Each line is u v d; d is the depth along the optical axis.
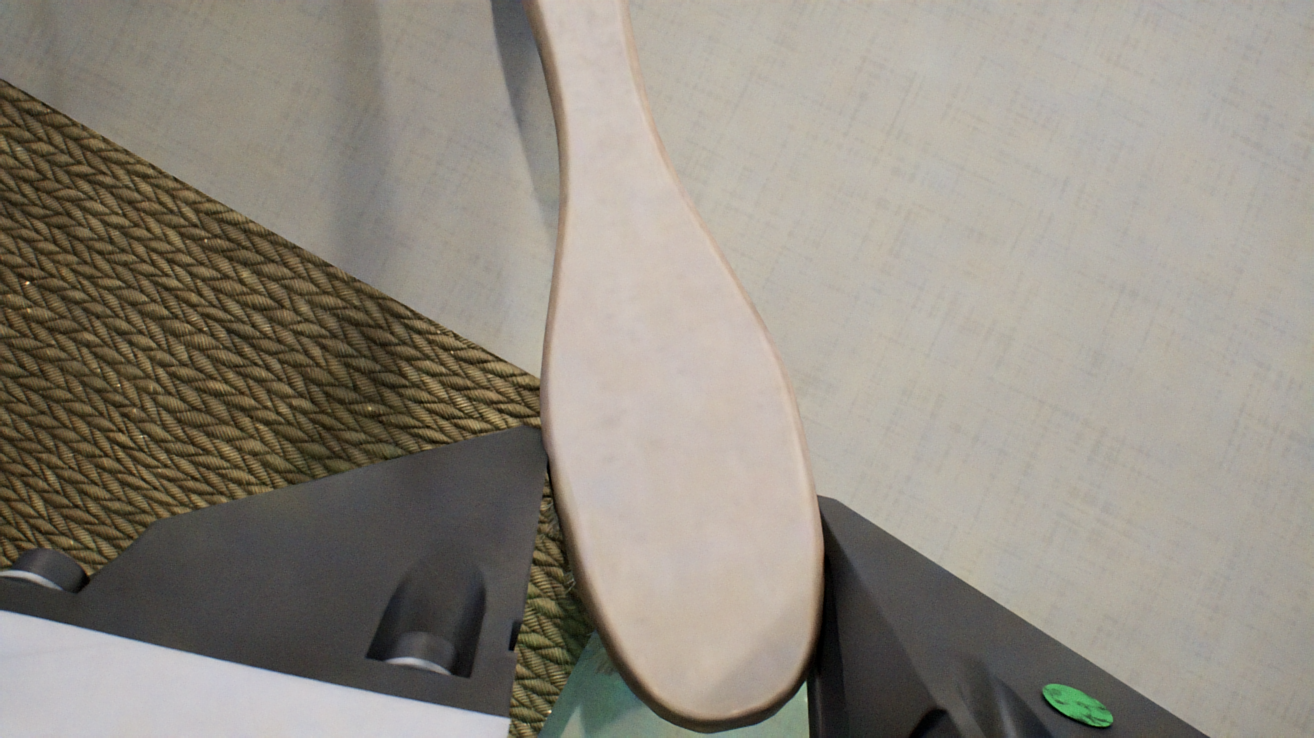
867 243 0.156
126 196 0.158
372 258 0.159
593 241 0.124
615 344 0.120
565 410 0.117
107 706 0.054
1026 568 0.150
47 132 0.160
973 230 0.155
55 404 0.156
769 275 0.156
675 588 0.111
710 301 0.122
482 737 0.060
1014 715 0.087
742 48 0.159
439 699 0.064
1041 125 0.156
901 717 0.088
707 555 0.112
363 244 0.159
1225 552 0.149
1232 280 0.153
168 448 0.154
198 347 0.155
